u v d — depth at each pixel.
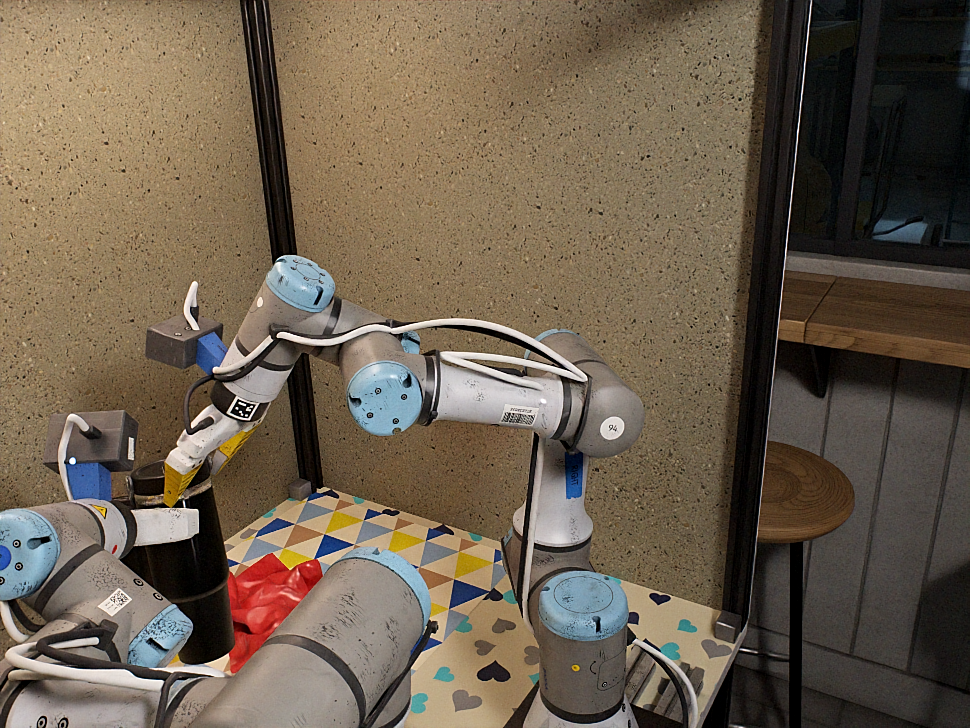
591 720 0.898
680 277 1.096
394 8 1.176
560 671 0.883
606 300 1.161
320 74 1.276
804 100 8.359
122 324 1.193
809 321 1.514
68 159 1.085
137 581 0.660
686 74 1.008
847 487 1.545
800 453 1.663
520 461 1.329
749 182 1.013
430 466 1.430
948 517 1.807
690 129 1.027
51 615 0.637
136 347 1.219
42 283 1.083
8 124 1.014
